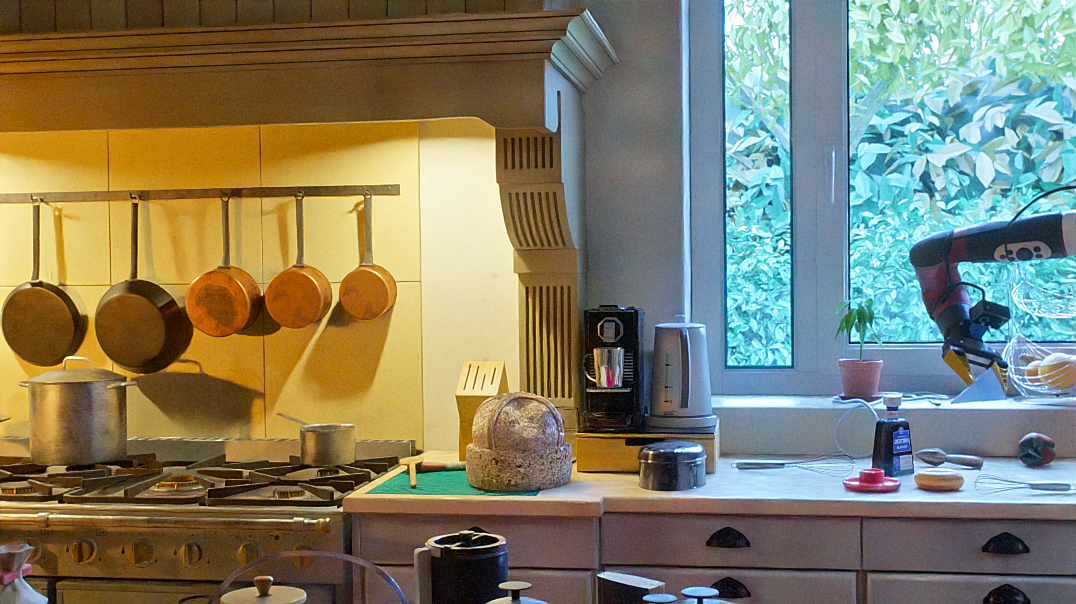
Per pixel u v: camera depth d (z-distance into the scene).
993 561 2.681
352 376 3.536
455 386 3.511
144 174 3.614
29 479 3.076
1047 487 2.737
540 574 2.775
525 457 2.842
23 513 2.950
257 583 1.744
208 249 3.591
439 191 3.501
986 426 3.264
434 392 3.521
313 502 2.864
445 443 3.520
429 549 1.907
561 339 3.293
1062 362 3.280
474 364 3.330
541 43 2.815
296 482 3.147
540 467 2.851
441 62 2.868
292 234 3.551
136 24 2.993
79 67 2.997
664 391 3.163
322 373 3.549
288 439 3.543
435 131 3.498
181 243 3.603
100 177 3.636
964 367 2.648
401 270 3.504
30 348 3.657
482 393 3.240
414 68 2.887
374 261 3.516
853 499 2.707
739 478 2.987
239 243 3.576
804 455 3.334
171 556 2.896
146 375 3.632
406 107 2.893
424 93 2.886
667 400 3.158
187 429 3.617
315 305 3.454
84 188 3.644
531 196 3.078
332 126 3.523
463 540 1.935
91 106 3.013
